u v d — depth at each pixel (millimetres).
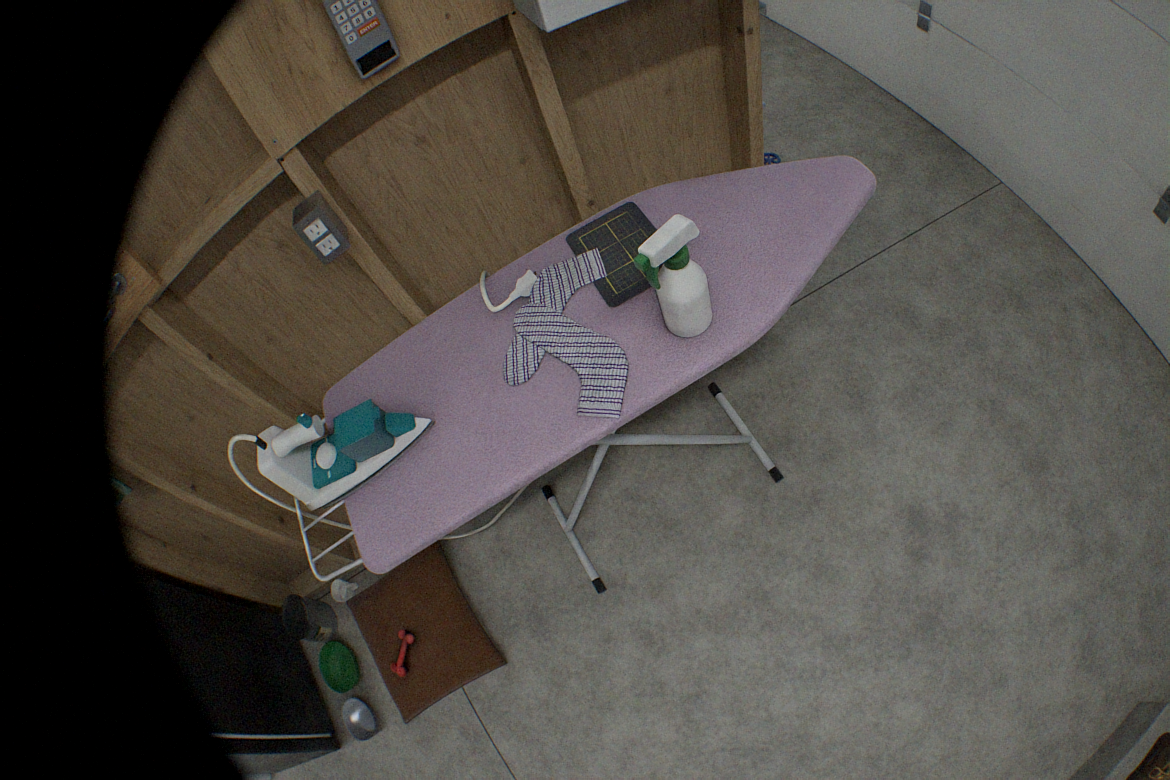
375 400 793
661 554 1523
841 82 2379
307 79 499
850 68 2435
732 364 1760
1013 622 1333
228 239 644
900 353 1731
